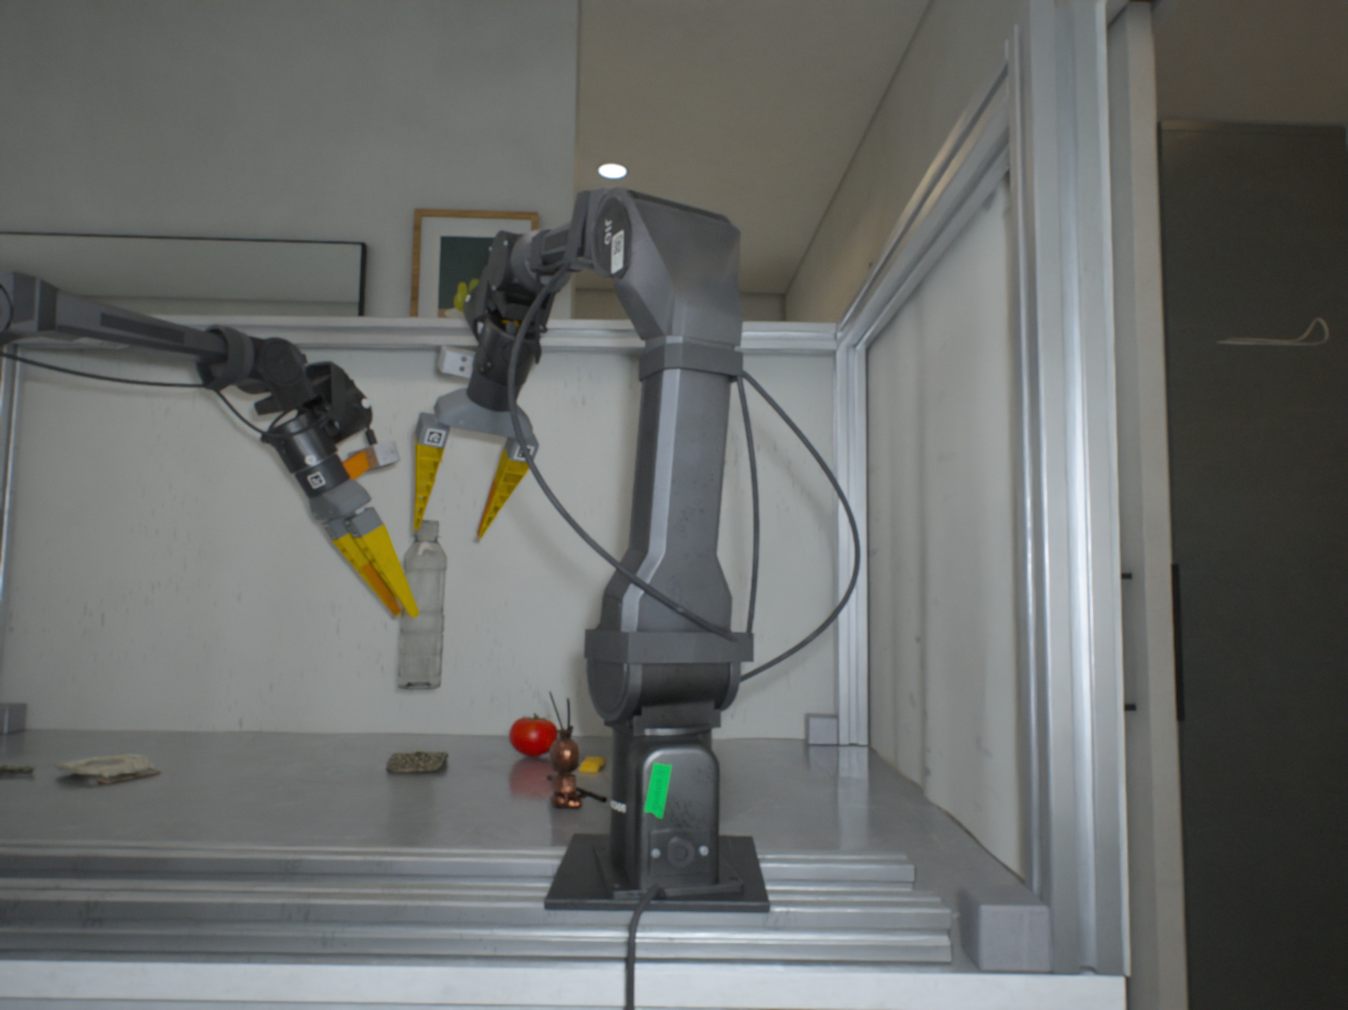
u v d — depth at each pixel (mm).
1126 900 482
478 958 489
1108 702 489
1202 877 1328
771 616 1201
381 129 2098
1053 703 489
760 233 3711
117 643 1195
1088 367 506
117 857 570
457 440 1221
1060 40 532
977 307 744
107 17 2092
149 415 1224
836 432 1184
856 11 2260
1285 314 1411
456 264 2070
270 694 1194
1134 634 1318
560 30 2140
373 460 955
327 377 949
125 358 1232
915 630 945
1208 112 2721
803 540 1209
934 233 808
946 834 742
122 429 1223
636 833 494
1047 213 514
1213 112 2720
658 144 2963
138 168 2064
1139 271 1332
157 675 1195
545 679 1193
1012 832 654
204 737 1141
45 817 760
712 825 501
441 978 477
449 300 2062
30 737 1126
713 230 564
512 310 814
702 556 541
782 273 4190
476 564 1205
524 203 2099
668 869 491
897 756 1002
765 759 1045
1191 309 1404
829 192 3312
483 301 852
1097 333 507
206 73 2091
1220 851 1332
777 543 1210
